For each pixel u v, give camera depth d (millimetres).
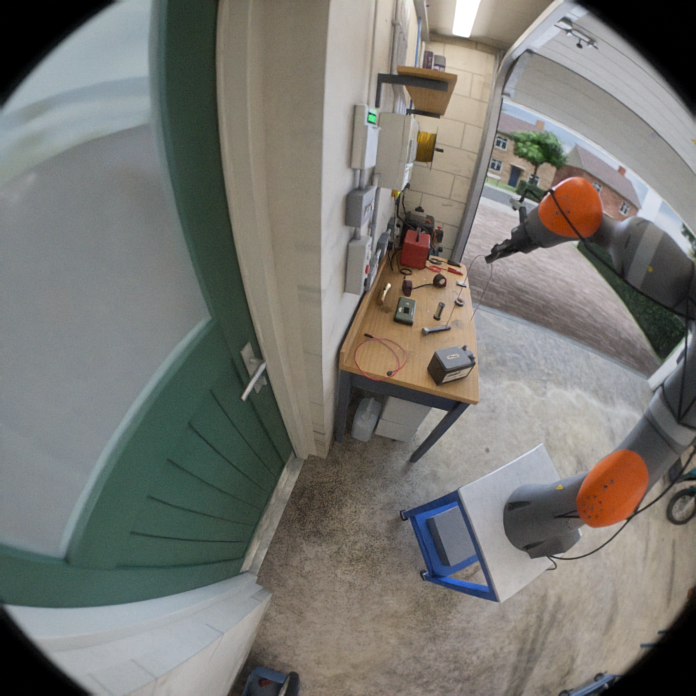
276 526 1168
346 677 557
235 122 264
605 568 716
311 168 350
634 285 244
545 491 493
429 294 1264
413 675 545
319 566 1038
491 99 902
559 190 308
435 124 1240
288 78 224
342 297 765
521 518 514
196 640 259
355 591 947
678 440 144
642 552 630
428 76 337
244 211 397
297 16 124
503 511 594
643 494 188
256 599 713
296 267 520
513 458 1461
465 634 702
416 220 1541
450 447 1535
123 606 197
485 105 980
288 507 1253
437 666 571
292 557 1061
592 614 487
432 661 602
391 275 1359
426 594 918
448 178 1539
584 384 1920
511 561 480
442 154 1408
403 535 1168
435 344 1025
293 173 363
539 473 666
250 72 195
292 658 631
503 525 564
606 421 1610
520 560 476
